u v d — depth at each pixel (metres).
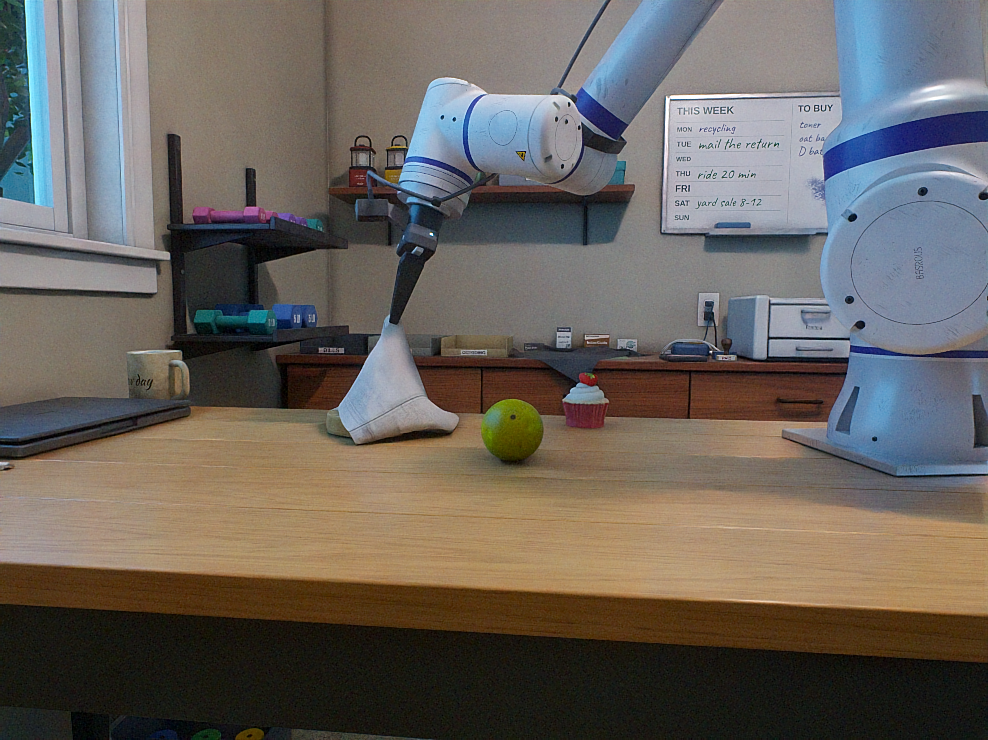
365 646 0.480
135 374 1.079
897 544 0.500
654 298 2.382
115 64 1.332
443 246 2.446
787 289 2.331
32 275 1.117
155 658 0.499
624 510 0.579
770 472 0.723
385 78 2.415
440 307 2.467
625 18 2.310
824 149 0.667
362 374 0.898
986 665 0.436
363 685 0.483
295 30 2.164
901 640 0.392
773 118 2.278
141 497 0.606
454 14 2.370
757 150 2.292
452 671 0.475
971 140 0.572
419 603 0.422
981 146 0.573
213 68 1.684
